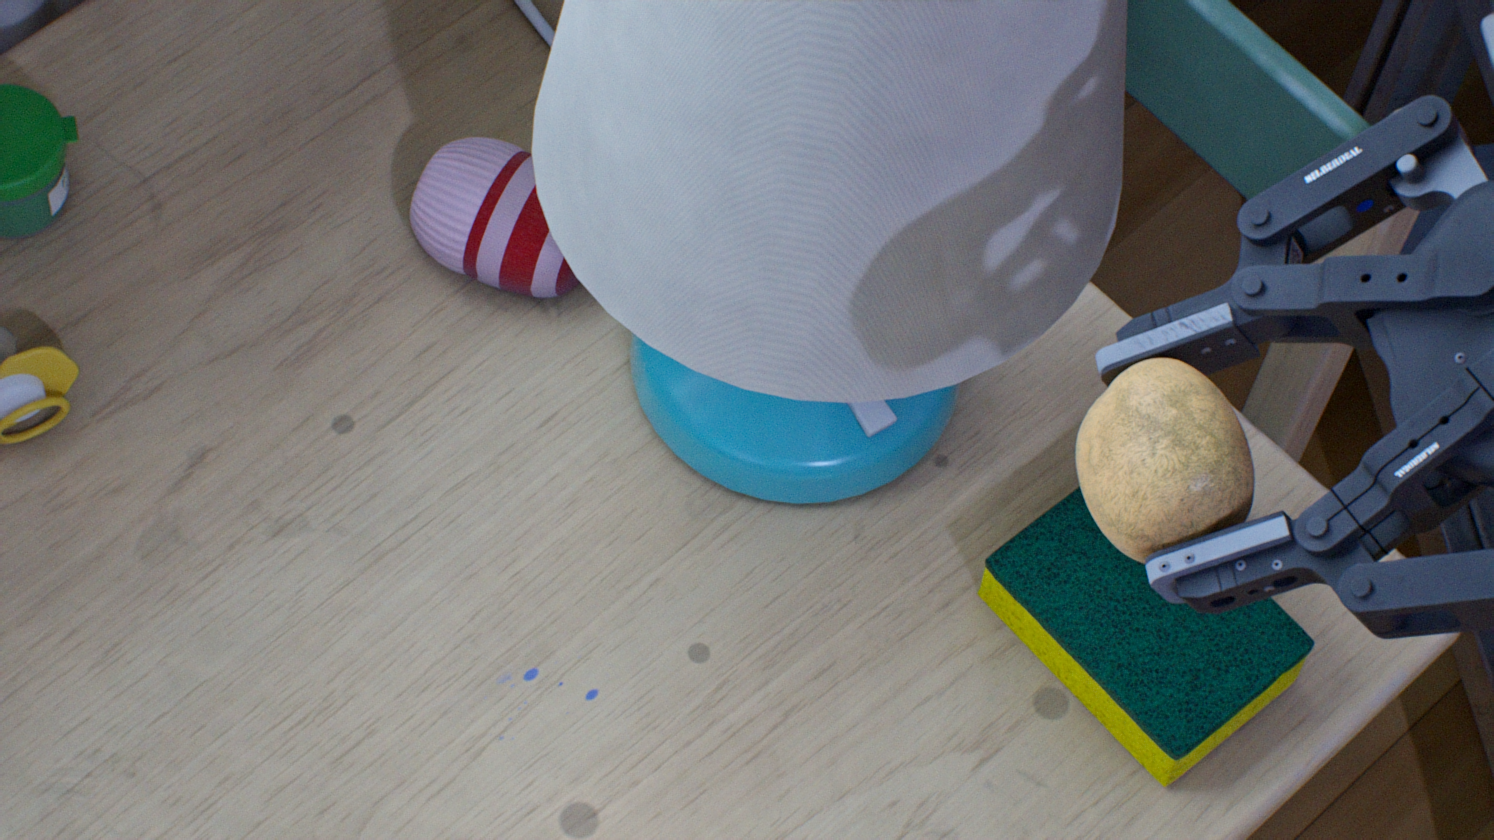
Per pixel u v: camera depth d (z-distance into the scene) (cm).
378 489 107.1
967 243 88.4
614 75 87.4
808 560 106.8
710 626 105.2
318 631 104.1
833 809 102.1
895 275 88.7
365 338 110.2
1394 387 70.1
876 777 102.8
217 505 106.3
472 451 108.1
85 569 104.7
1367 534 71.1
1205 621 102.9
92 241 111.5
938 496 108.4
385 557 105.7
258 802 100.8
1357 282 70.7
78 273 110.8
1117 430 71.7
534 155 96.9
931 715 104.1
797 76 82.1
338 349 109.9
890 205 86.0
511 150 110.5
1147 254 176.7
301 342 109.9
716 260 89.2
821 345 91.2
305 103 115.3
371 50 116.7
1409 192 72.3
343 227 112.5
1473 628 69.3
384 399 108.9
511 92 116.2
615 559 106.3
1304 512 69.9
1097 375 111.4
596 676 104.0
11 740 101.4
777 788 102.3
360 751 102.0
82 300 110.2
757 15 80.9
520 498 107.3
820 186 85.4
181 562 105.1
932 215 86.8
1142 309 174.7
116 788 100.7
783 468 106.1
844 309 89.7
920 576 106.8
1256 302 72.4
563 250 95.4
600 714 103.3
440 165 109.7
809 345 91.2
